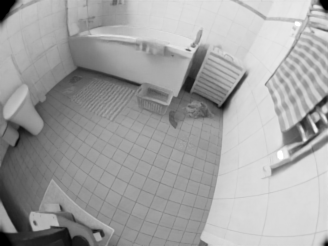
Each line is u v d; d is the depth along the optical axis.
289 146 0.299
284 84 0.301
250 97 0.776
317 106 0.132
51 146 0.644
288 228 0.108
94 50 0.922
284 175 0.271
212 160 0.915
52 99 0.888
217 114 1.251
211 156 0.935
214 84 1.130
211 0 0.641
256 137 0.572
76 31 0.853
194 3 0.738
